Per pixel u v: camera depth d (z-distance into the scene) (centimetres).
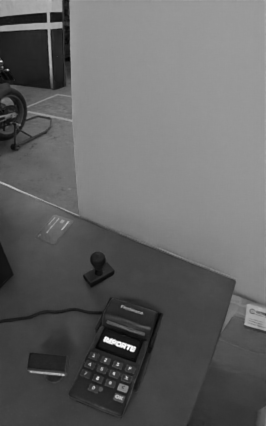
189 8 37.4
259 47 36.2
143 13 41.0
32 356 32.0
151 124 53.9
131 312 39.1
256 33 35.2
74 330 42.3
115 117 56.8
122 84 51.5
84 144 65.2
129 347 36.1
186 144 52.9
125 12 42.2
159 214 66.8
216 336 42.7
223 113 45.7
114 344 36.3
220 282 51.7
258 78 39.2
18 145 280.7
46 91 469.9
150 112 52.4
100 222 79.2
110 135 60.2
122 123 56.9
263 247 57.6
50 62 445.1
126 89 51.8
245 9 33.7
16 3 396.7
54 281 49.6
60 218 63.1
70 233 59.7
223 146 49.4
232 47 38.3
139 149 58.8
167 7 38.7
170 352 40.4
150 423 31.6
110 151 62.8
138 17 41.9
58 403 32.8
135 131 56.6
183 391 35.3
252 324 44.1
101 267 47.6
